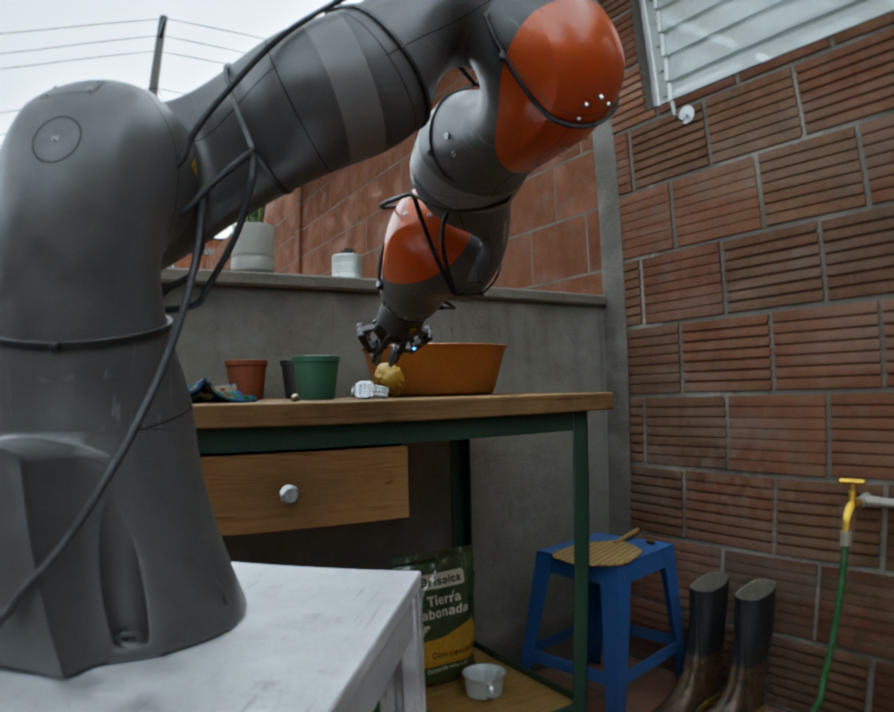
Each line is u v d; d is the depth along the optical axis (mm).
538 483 1941
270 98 488
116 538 410
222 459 949
